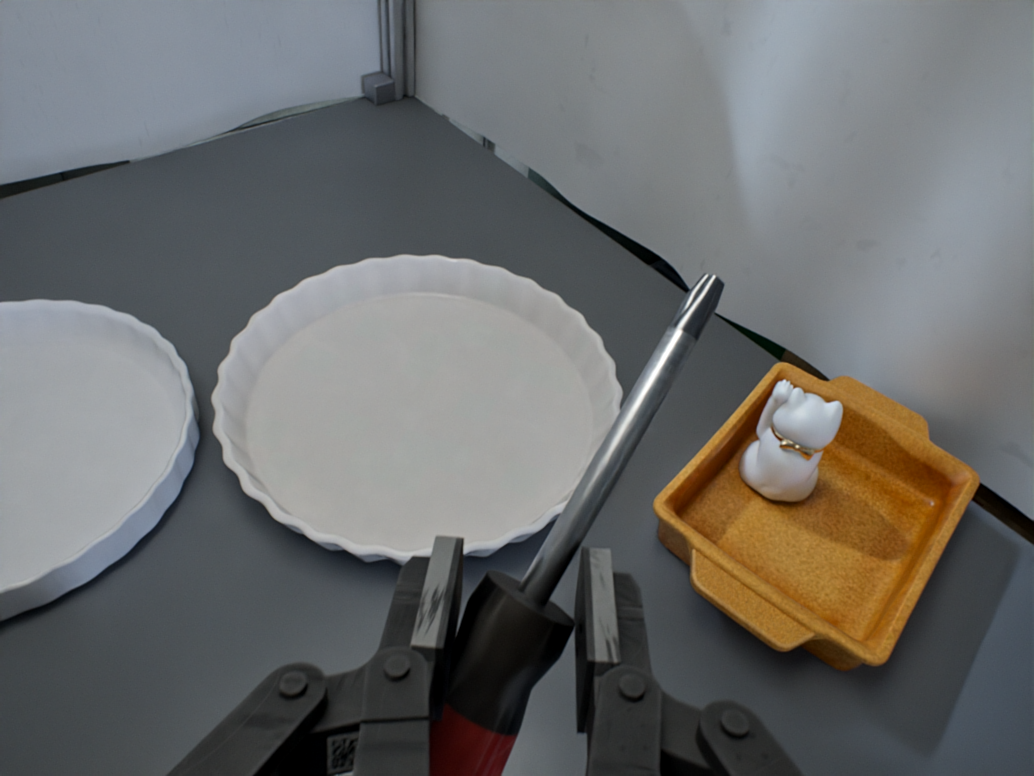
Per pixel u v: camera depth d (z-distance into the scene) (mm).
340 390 616
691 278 754
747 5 595
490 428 602
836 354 672
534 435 601
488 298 701
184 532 526
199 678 460
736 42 617
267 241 754
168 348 592
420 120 944
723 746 131
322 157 867
